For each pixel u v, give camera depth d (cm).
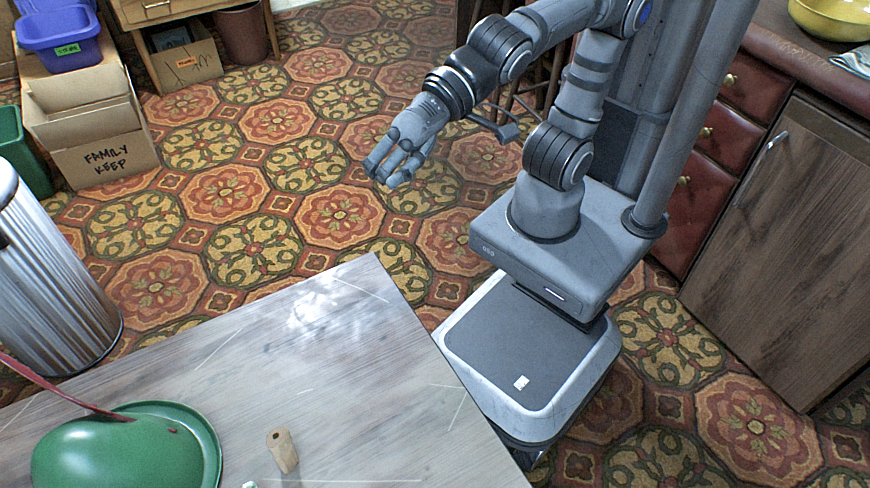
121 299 187.7
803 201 133.9
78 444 68.3
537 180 102.5
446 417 84.6
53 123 198.4
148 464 71.8
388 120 254.3
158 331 179.6
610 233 109.0
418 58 289.3
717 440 158.1
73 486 66.9
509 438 140.2
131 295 188.8
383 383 88.2
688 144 93.1
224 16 260.5
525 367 145.1
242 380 88.2
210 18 301.5
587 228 109.8
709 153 153.0
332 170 231.5
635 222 108.7
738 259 157.3
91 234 206.7
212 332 94.0
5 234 132.1
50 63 230.0
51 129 199.9
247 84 272.1
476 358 146.6
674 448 156.4
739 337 168.0
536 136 96.6
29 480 77.9
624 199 115.3
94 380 88.0
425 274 196.1
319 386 87.7
